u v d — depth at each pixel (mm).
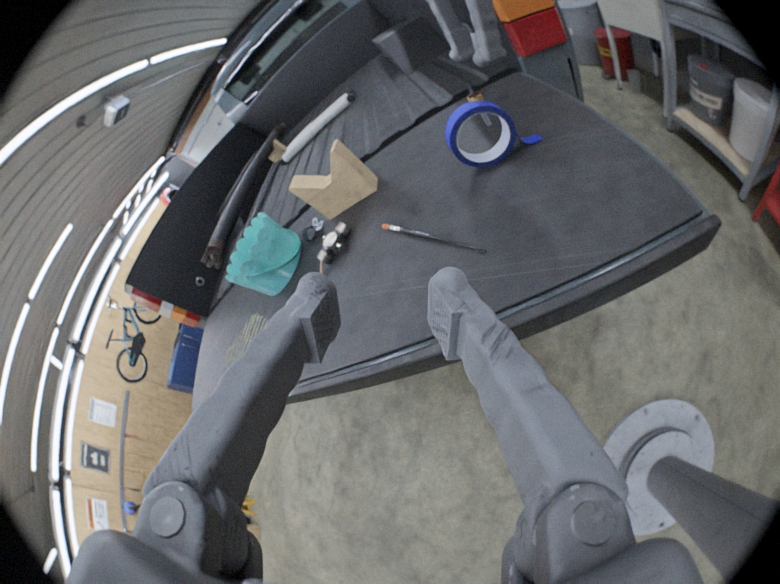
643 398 604
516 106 333
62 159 766
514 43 311
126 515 861
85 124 847
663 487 287
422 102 544
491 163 318
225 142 1612
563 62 319
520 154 296
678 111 528
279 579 1188
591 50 1004
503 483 820
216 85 1445
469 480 911
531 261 242
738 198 363
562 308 210
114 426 1226
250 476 53
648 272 168
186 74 2303
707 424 346
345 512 1186
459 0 307
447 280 119
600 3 427
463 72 511
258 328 581
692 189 587
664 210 152
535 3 207
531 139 290
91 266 2692
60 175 850
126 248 2026
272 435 1886
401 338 312
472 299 114
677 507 186
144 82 1399
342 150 415
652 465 412
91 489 701
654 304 678
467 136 380
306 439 1613
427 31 635
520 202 273
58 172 794
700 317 509
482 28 137
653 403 544
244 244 618
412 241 364
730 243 418
